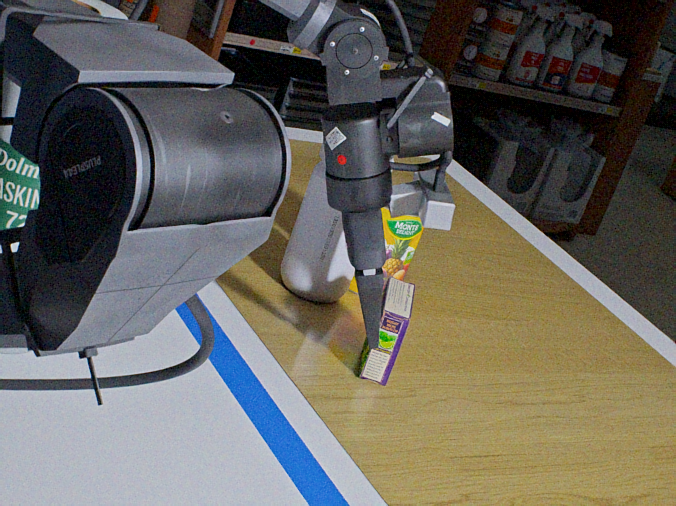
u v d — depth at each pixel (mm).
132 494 875
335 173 1075
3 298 520
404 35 1070
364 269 1060
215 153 461
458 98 4510
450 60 3877
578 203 4420
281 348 1146
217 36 3468
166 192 446
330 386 1111
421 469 1032
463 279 1446
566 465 1119
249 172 476
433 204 1064
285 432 1018
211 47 3489
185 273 493
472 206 1698
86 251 453
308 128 3753
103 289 466
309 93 3691
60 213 461
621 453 1175
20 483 842
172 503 881
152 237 454
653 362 1407
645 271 4530
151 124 441
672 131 6956
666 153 6397
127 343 1065
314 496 948
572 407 1232
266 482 944
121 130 436
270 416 1033
